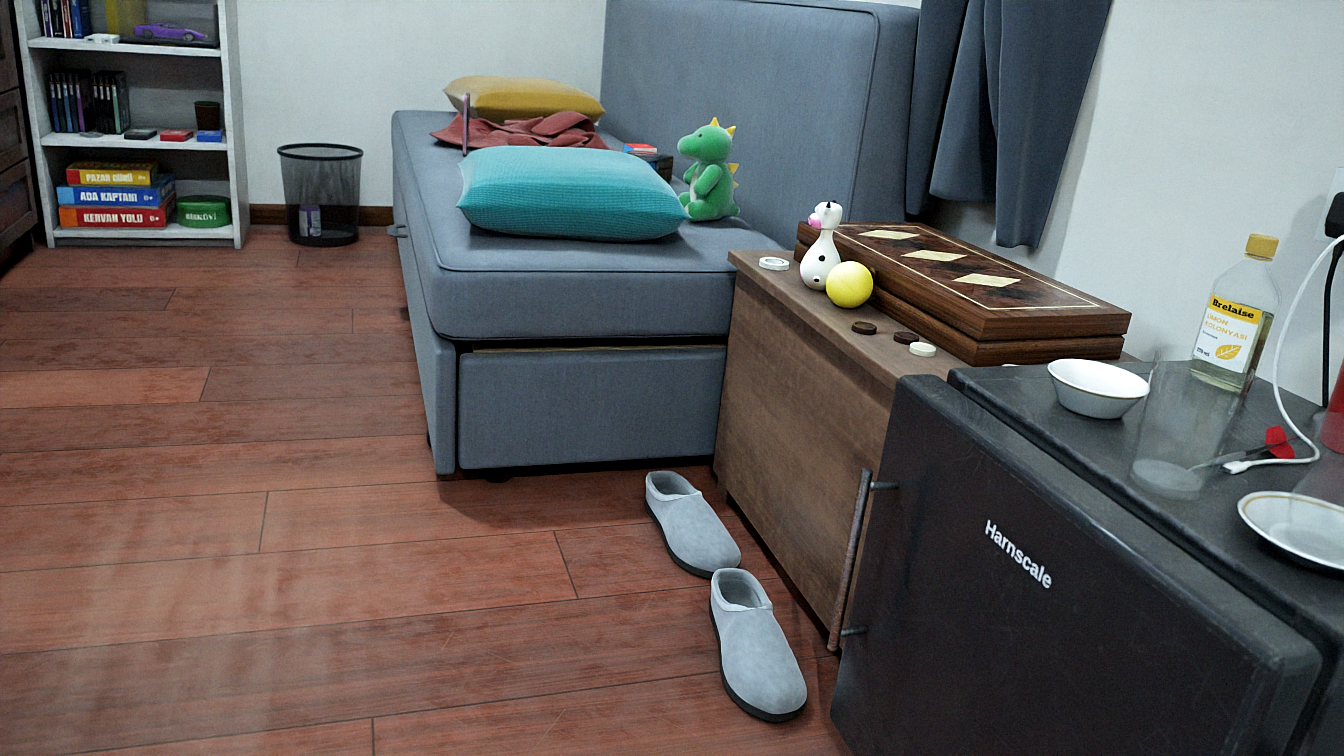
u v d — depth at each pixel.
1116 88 1.325
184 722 1.082
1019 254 1.537
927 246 1.444
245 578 1.349
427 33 3.089
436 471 1.599
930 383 0.949
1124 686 0.680
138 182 2.749
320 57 3.019
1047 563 0.757
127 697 1.109
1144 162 1.282
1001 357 1.151
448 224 1.687
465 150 2.283
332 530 1.487
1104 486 0.781
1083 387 0.943
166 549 1.395
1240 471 0.805
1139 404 0.938
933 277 1.271
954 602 0.880
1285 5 1.071
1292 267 1.077
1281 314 1.092
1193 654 0.621
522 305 1.520
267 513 1.514
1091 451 0.819
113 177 2.720
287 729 1.090
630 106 2.880
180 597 1.294
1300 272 1.067
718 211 1.867
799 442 1.371
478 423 1.576
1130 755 0.675
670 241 1.720
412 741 1.093
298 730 1.090
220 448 1.698
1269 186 1.101
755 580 1.374
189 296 2.430
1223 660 0.598
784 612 1.400
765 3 1.955
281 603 1.305
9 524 1.411
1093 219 1.377
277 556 1.407
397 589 1.362
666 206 1.610
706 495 1.710
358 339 2.260
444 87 3.170
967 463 0.855
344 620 1.285
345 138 3.137
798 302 1.328
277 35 2.957
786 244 1.861
